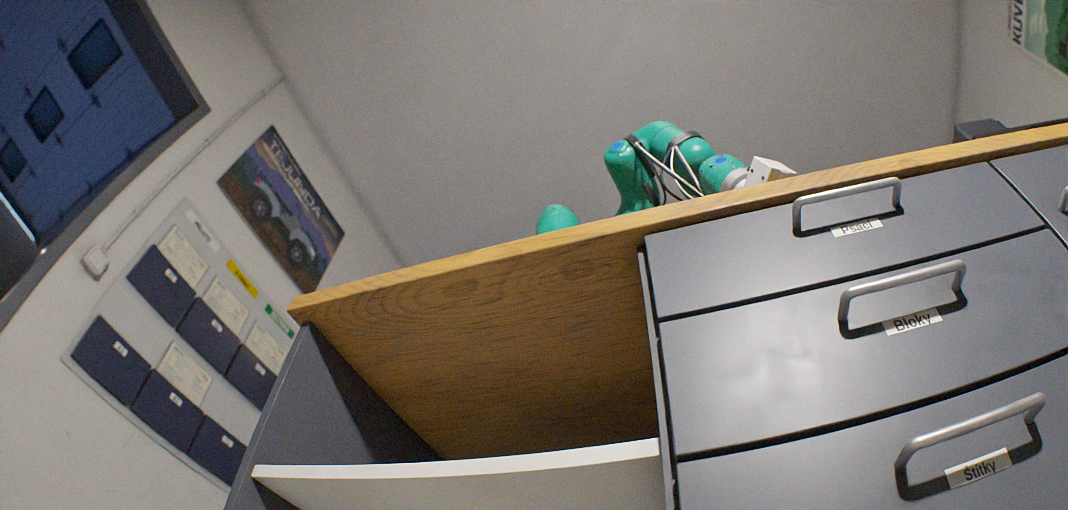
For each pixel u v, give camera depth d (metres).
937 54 1.829
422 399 0.855
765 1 1.854
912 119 2.104
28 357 0.906
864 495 0.279
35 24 2.190
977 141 0.451
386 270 2.926
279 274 2.049
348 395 0.777
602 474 0.430
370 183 2.706
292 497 0.571
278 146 2.155
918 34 1.789
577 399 0.818
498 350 0.742
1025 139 0.416
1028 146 0.412
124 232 1.314
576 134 2.425
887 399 0.321
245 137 1.959
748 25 1.945
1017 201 0.379
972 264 0.362
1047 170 0.382
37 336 0.948
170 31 1.549
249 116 1.996
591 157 2.508
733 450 0.357
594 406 0.830
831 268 0.434
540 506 0.495
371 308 0.700
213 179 1.750
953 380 0.302
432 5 2.013
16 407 0.833
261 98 2.087
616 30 2.043
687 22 1.979
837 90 2.085
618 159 0.926
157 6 1.473
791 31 1.928
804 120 2.226
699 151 0.805
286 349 1.983
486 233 2.899
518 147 2.500
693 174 0.803
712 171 0.746
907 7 1.713
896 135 2.186
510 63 2.193
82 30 2.296
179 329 1.447
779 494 0.309
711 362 0.416
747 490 0.322
